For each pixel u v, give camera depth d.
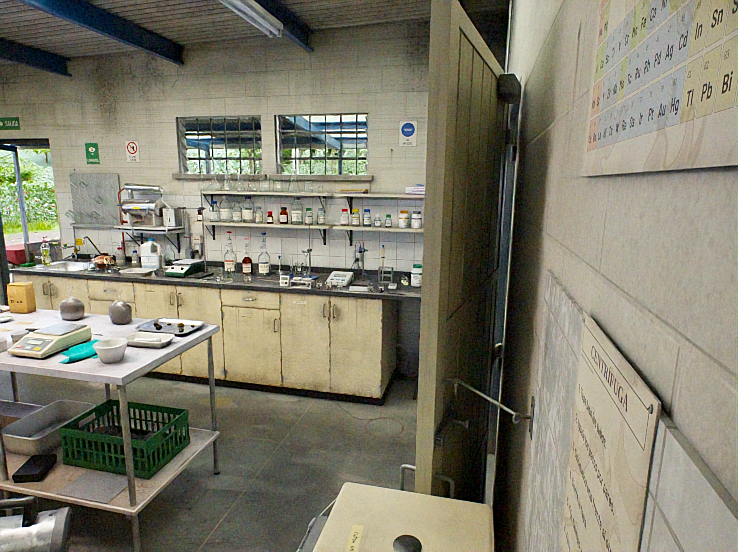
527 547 0.816
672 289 0.290
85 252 4.656
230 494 2.536
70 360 2.010
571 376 0.539
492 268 1.645
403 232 3.875
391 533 0.861
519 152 1.579
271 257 4.195
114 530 2.266
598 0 0.502
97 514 2.372
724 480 0.220
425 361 1.008
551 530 0.606
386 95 3.710
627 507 0.325
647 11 0.342
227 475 2.699
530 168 1.189
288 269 4.157
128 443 1.975
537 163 1.043
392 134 3.755
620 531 0.337
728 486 0.217
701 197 0.259
